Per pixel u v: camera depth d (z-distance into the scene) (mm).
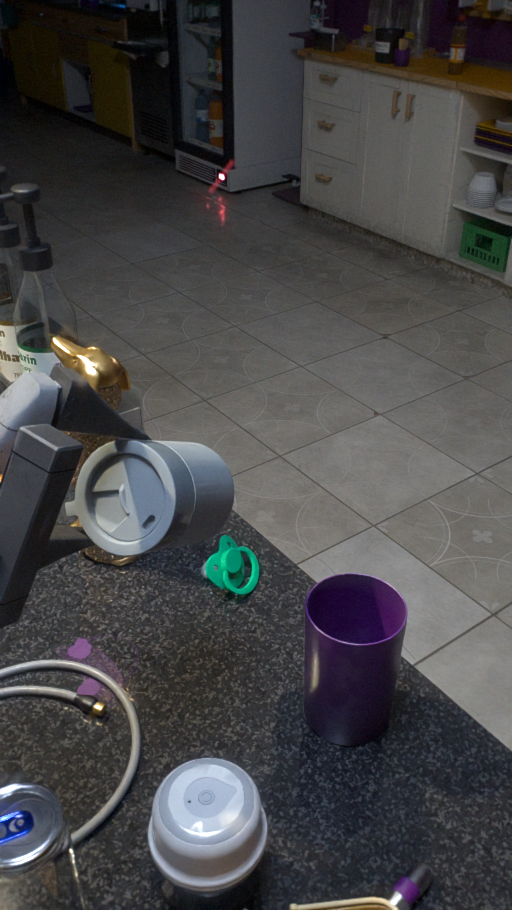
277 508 2563
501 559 2372
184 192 5284
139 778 698
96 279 4077
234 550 891
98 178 5531
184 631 838
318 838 655
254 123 5051
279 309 3797
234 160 5100
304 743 728
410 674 794
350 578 721
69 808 675
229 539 908
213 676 790
